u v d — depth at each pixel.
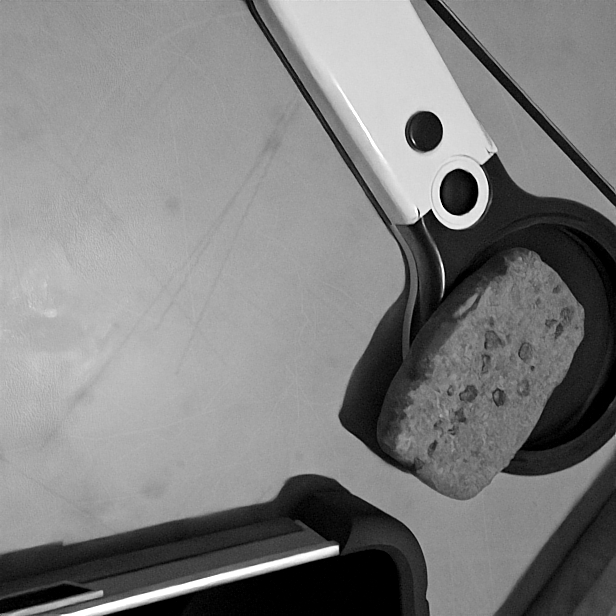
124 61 0.228
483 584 0.294
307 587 0.228
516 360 0.254
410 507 0.279
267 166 0.248
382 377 0.270
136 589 0.211
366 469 0.271
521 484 0.297
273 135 0.248
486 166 0.260
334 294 0.260
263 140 0.246
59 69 0.222
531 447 0.286
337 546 0.230
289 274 0.254
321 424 0.263
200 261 0.242
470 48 0.278
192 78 0.236
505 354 0.252
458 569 0.289
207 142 0.240
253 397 0.252
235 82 0.241
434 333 0.247
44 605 0.203
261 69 0.244
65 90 0.223
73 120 0.224
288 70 0.247
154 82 0.232
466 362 0.247
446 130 0.253
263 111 0.246
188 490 0.247
